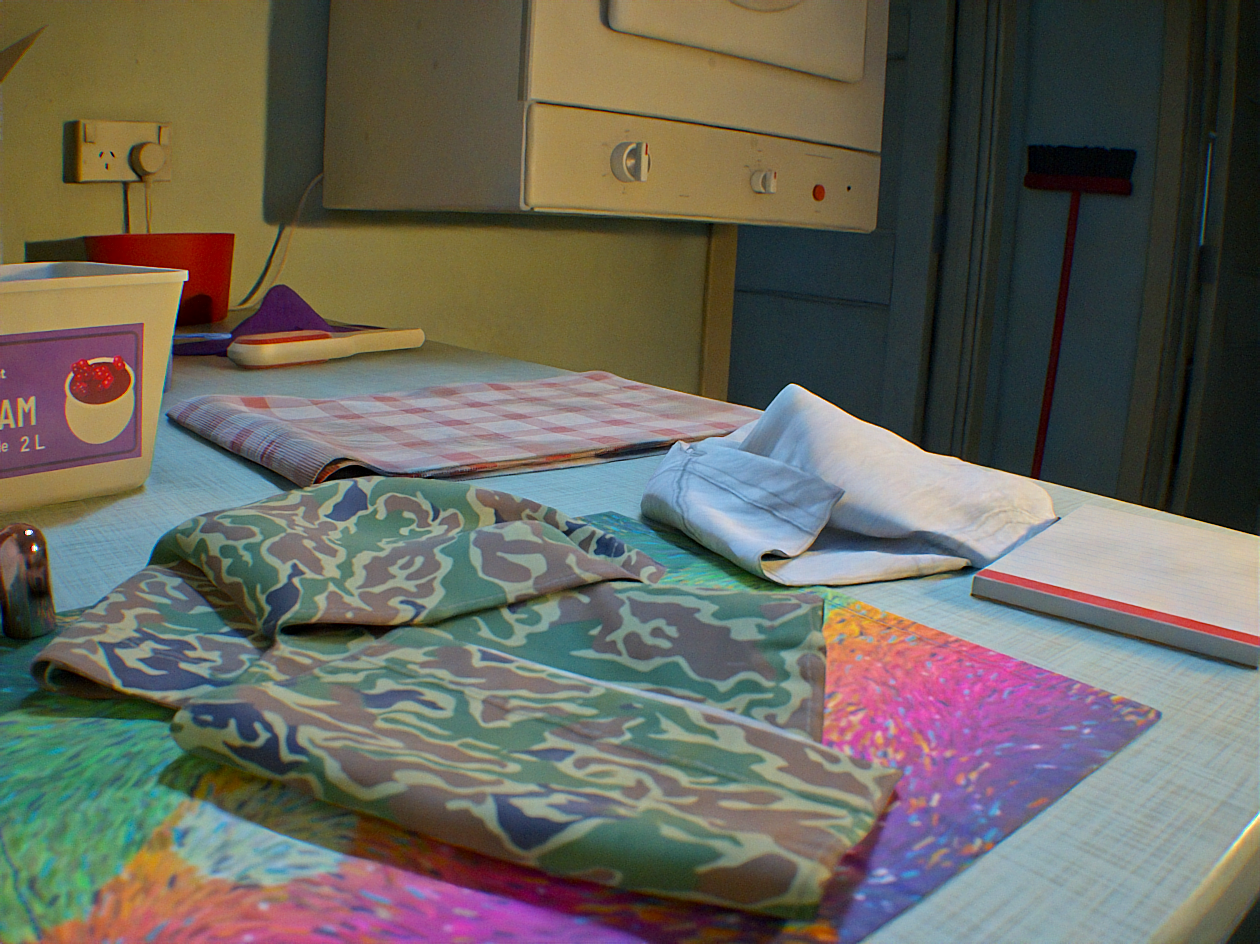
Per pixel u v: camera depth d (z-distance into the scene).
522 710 0.251
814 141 1.239
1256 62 2.267
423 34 1.088
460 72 1.042
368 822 0.209
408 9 1.107
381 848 0.201
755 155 1.169
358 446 0.525
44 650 0.248
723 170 1.142
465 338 1.556
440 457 0.502
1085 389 2.458
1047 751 0.254
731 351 3.074
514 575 0.314
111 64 1.118
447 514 0.375
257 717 0.219
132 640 0.266
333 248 1.379
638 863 0.185
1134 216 2.292
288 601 0.287
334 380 0.764
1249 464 2.801
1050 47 2.373
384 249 1.431
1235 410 2.614
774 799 0.219
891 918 0.187
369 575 0.312
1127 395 2.375
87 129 1.084
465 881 0.192
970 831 0.217
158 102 1.170
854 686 0.290
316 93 1.306
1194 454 2.423
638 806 0.209
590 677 0.276
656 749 0.237
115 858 0.186
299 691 0.243
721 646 0.278
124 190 1.170
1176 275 2.240
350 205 1.260
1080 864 0.205
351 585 0.304
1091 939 0.180
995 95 2.345
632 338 1.774
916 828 0.218
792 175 1.217
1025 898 0.194
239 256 1.293
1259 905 0.245
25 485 0.398
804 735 0.250
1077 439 2.492
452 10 1.040
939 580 0.386
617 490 0.491
